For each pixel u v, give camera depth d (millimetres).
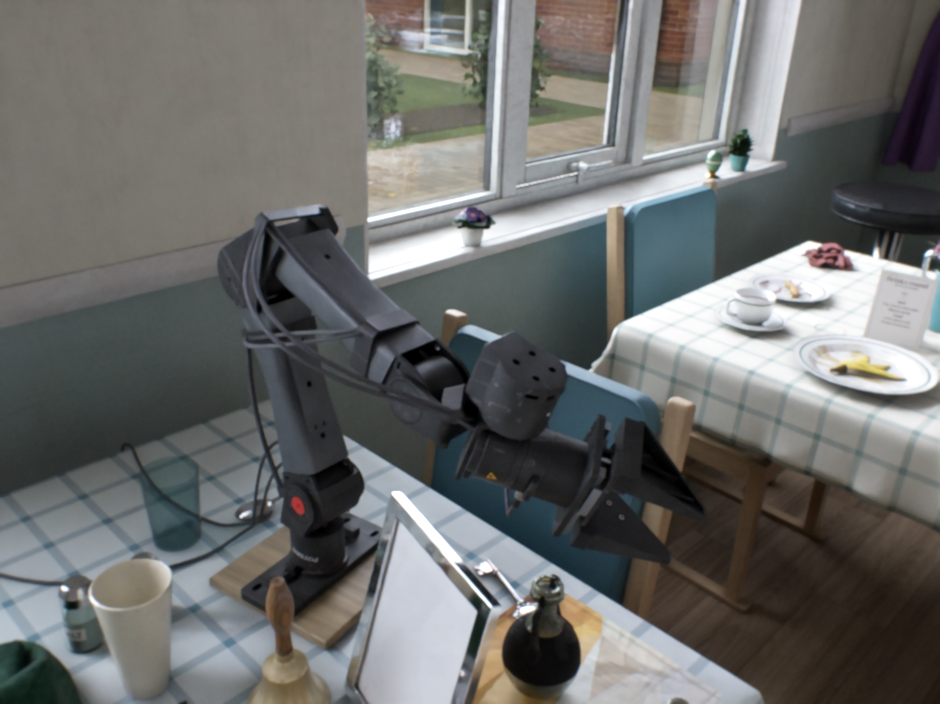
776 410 1583
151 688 858
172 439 1316
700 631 2033
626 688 898
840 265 2162
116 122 1320
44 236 1298
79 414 1432
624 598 1251
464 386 747
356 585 1011
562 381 710
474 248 1969
